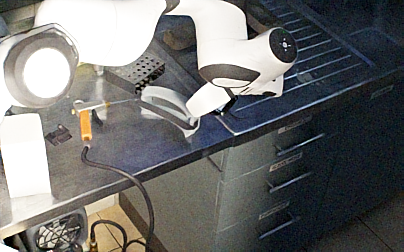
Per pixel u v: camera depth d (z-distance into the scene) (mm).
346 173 2114
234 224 1881
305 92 1727
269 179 1833
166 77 1712
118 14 986
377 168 2244
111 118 1568
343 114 1854
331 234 2481
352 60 1866
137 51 1020
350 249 2429
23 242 1847
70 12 940
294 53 1157
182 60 1788
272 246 2128
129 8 1010
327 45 1914
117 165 1448
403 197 2665
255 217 1927
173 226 2097
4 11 1682
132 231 2410
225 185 1715
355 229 2510
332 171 2042
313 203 2106
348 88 1746
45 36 881
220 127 1578
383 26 2458
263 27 1889
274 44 1134
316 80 1772
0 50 900
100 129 1534
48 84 865
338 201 2217
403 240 2482
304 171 1872
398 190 2510
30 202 1339
